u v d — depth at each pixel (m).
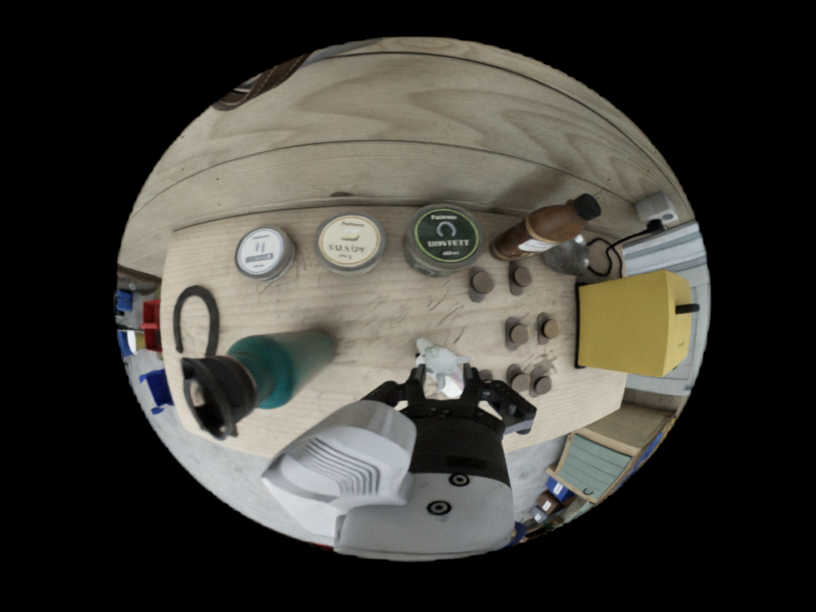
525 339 0.370
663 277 0.198
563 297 0.419
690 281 0.568
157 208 0.209
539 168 0.257
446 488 0.063
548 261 0.390
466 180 0.312
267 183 0.277
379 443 0.053
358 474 0.054
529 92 0.118
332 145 0.220
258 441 0.315
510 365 0.390
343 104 0.152
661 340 0.196
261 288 0.351
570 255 0.421
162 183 0.151
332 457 0.052
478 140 0.217
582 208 0.203
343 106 0.155
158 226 0.276
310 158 0.239
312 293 0.362
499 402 0.186
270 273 0.318
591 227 0.438
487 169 0.279
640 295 0.249
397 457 0.053
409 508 0.053
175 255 0.326
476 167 0.276
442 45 0.064
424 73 0.113
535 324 0.404
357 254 0.332
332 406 0.346
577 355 0.401
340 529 0.342
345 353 0.359
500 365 0.388
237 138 0.157
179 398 0.292
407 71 0.110
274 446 0.319
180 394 0.295
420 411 0.146
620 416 0.987
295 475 0.059
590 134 0.152
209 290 0.335
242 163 0.211
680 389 0.511
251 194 0.297
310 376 0.211
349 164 0.265
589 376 0.412
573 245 0.412
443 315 0.384
